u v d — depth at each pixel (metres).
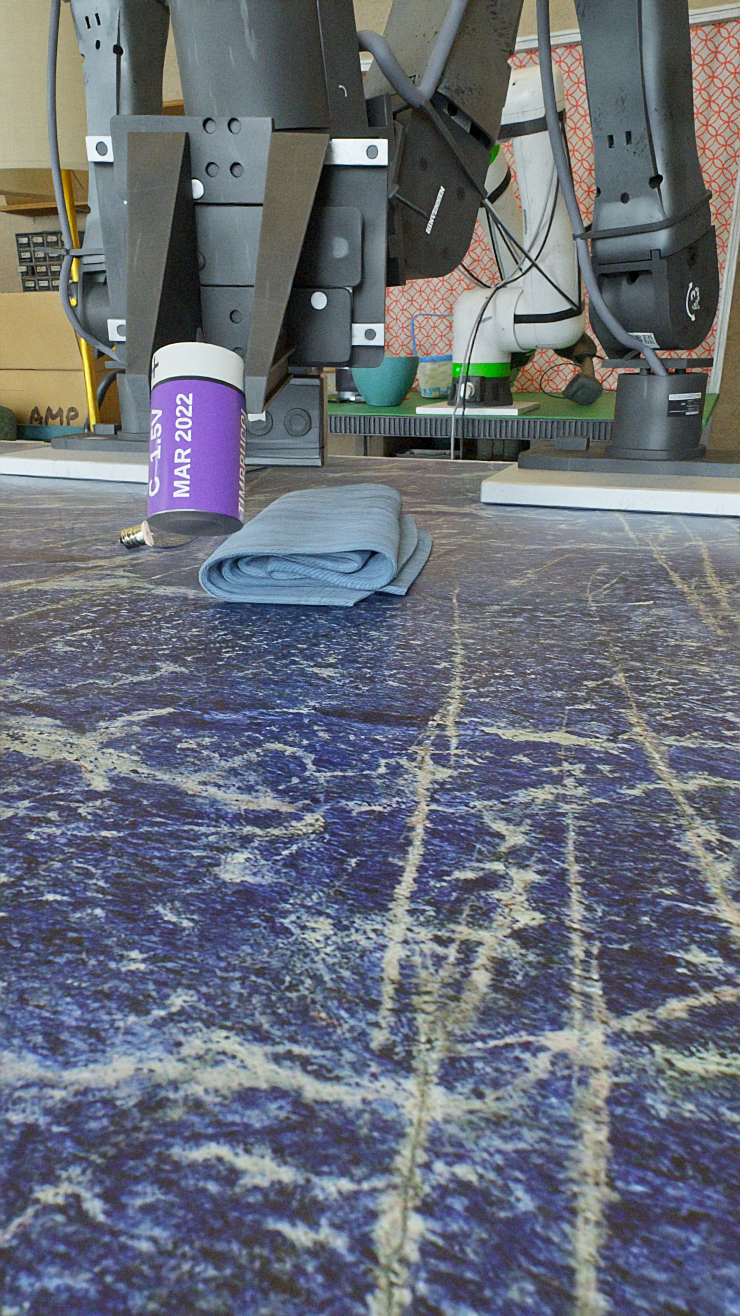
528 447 3.416
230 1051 0.137
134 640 0.329
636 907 0.171
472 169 0.424
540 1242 0.108
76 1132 0.124
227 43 0.335
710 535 0.494
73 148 1.372
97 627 0.344
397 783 0.219
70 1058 0.136
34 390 2.067
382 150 0.288
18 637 0.333
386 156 0.289
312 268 0.298
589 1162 0.119
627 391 0.616
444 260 0.431
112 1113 0.127
